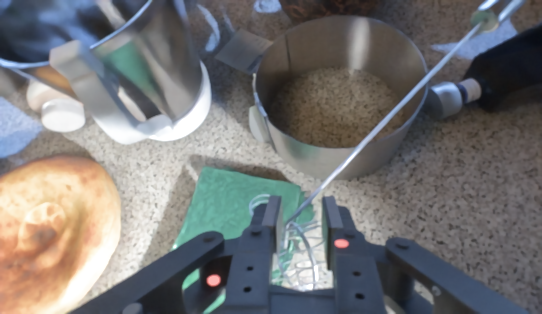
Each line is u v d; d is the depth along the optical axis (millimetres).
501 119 334
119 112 231
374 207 318
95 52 220
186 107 353
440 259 96
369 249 111
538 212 288
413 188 319
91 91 219
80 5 336
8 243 351
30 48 297
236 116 402
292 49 361
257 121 326
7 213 363
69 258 324
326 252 126
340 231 115
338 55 387
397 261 100
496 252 280
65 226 350
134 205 372
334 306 79
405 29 414
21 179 366
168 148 400
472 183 310
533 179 301
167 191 372
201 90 370
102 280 337
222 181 342
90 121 447
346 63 397
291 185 325
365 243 106
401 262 98
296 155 306
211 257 107
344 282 79
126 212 369
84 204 340
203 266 110
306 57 385
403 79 340
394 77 357
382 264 103
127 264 340
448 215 301
